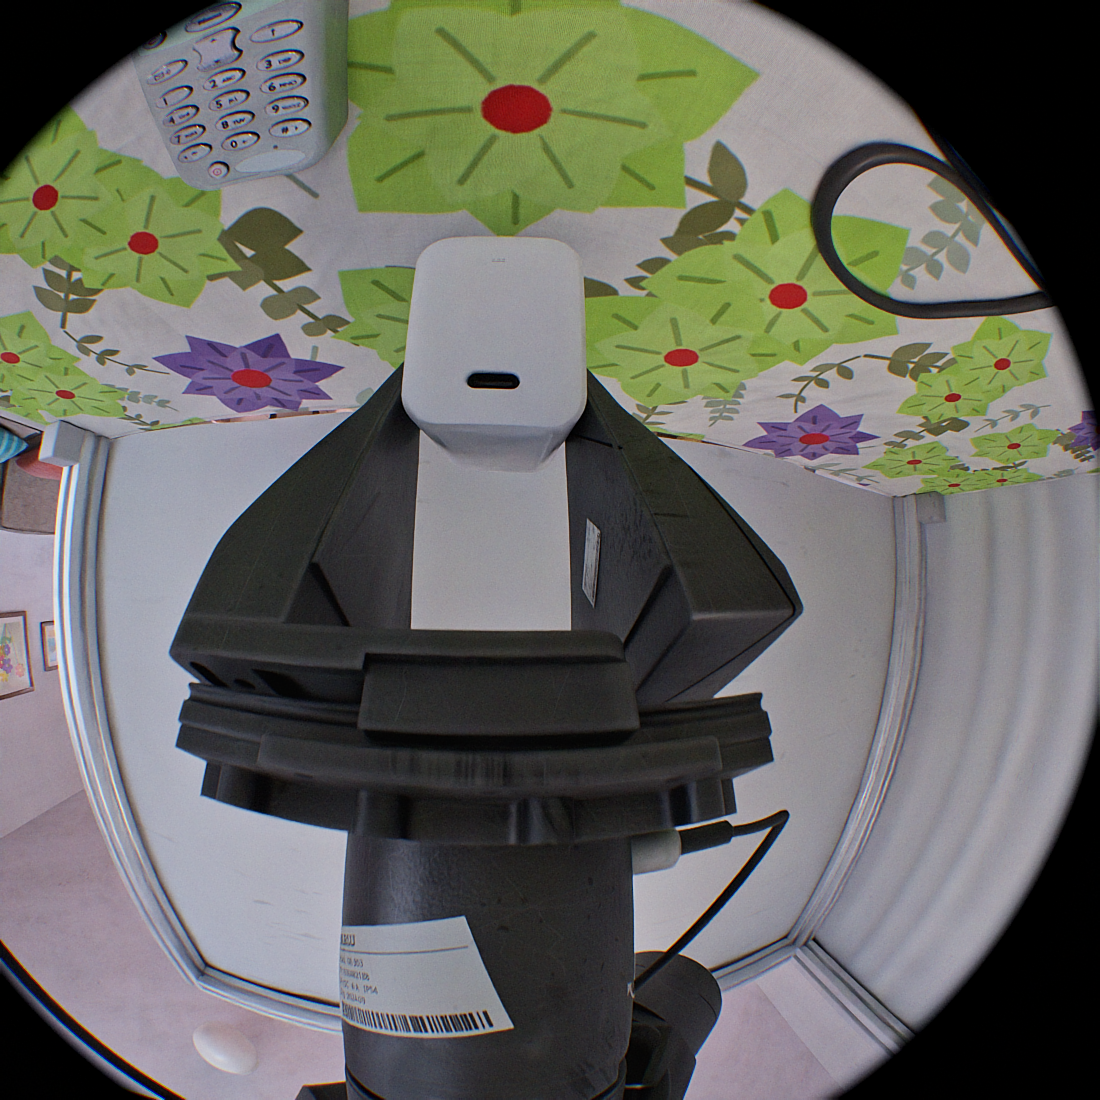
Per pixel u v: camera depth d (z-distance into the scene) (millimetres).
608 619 73
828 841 331
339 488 57
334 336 181
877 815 291
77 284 70
